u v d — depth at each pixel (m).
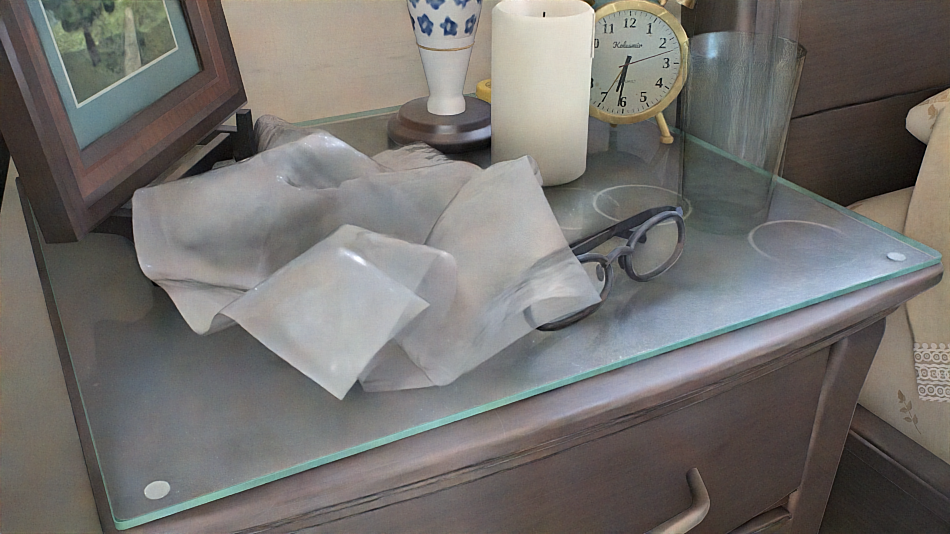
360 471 0.382
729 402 0.511
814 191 0.817
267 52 0.739
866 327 0.557
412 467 0.387
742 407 0.521
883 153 0.840
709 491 0.538
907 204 0.784
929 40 0.811
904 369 0.751
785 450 0.573
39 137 0.431
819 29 0.746
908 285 0.519
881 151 0.838
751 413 0.529
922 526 0.717
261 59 0.739
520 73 0.588
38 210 0.450
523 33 0.575
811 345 0.498
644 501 0.508
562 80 0.587
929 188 0.717
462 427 0.407
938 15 0.806
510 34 0.581
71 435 0.801
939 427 0.734
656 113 0.675
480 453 0.399
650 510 0.514
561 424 0.414
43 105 0.432
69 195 0.447
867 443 0.744
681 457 0.508
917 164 0.870
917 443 0.737
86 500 0.835
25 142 0.433
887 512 0.745
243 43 0.727
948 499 0.687
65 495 0.823
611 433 0.452
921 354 0.723
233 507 0.364
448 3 0.640
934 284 0.535
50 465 0.804
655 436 0.488
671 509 0.525
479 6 0.657
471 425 0.408
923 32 0.804
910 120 0.750
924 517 0.713
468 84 0.838
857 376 0.580
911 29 0.796
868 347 0.566
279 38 0.739
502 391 0.430
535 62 0.581
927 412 0.739
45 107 0.433
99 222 0.470
